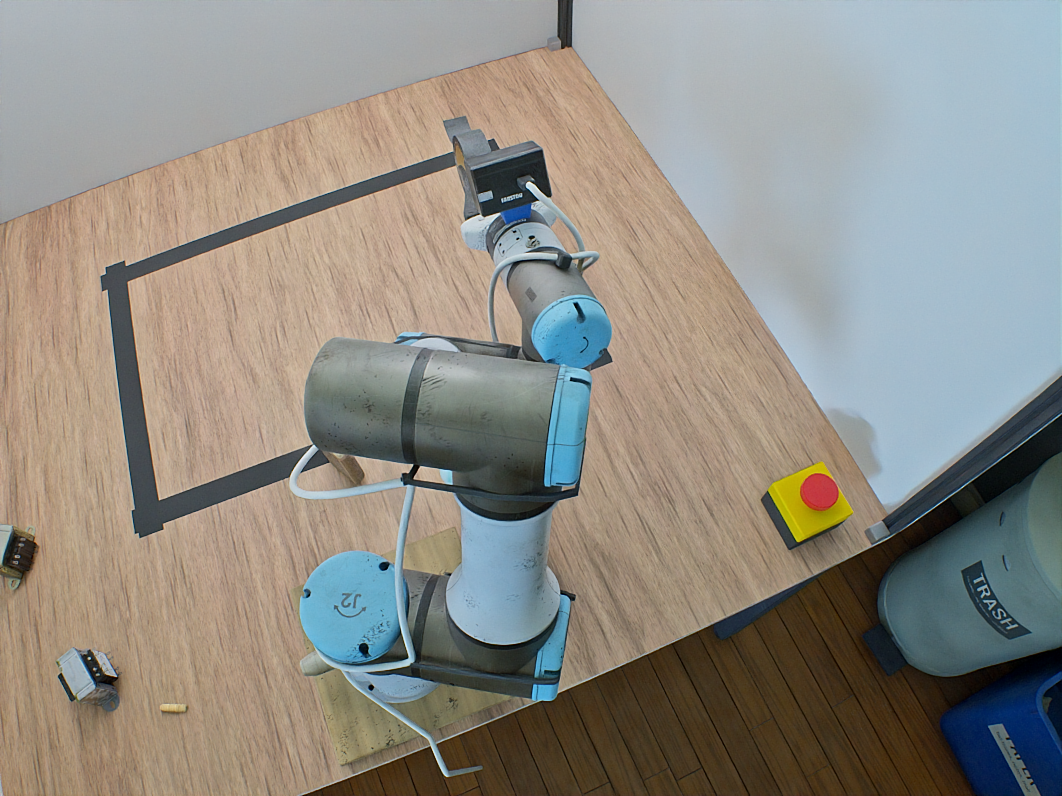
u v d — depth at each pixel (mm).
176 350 936
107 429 882
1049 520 968
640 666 1450
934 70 520
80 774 687
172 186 1082
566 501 825
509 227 639
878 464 791
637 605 767
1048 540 957
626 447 855
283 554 802
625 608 765
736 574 779
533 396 412
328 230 1027
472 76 1181
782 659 1446
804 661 1442
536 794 1339
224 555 802
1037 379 531
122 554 803
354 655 542
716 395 885
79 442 874
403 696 686
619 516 815
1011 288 527
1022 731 1079
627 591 774
